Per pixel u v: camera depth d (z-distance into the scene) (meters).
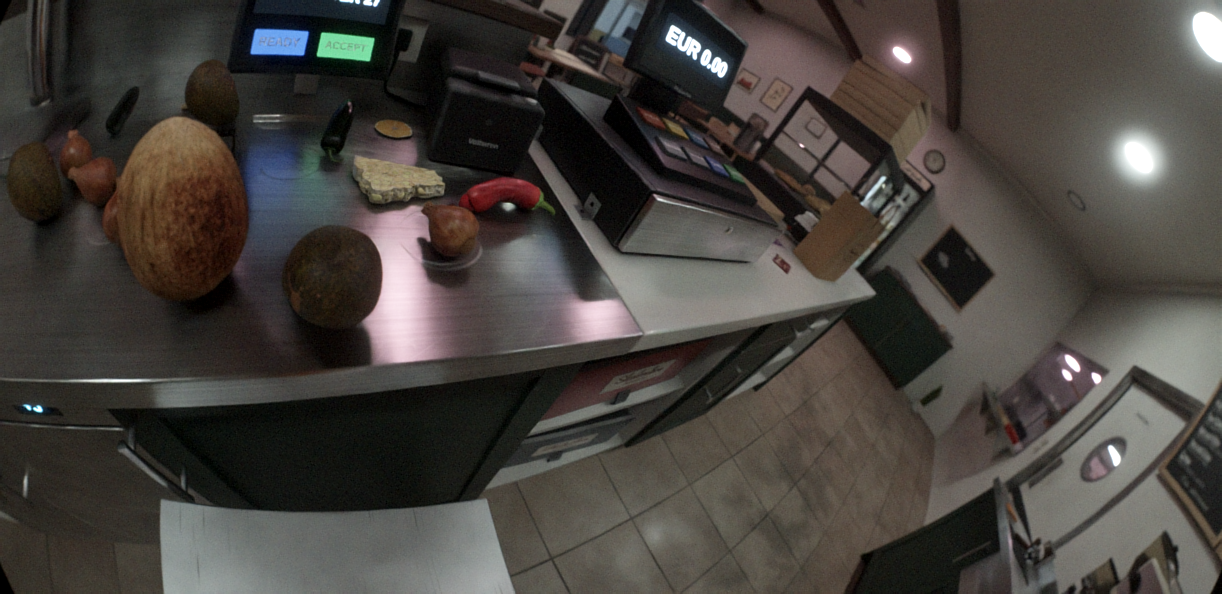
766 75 4.996
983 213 2.909
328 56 0.343
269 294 0.215
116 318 0.106
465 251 0.369
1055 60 0.807
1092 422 0.936
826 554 1.392
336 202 0.315
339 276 0.190
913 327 3.361
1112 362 0.983
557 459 1.060
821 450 1.985
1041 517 0.899
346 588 0.226
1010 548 0.574
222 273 0.167
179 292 0.135
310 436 0.308
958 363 3.208
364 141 0.406
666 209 0.483
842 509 1.684
